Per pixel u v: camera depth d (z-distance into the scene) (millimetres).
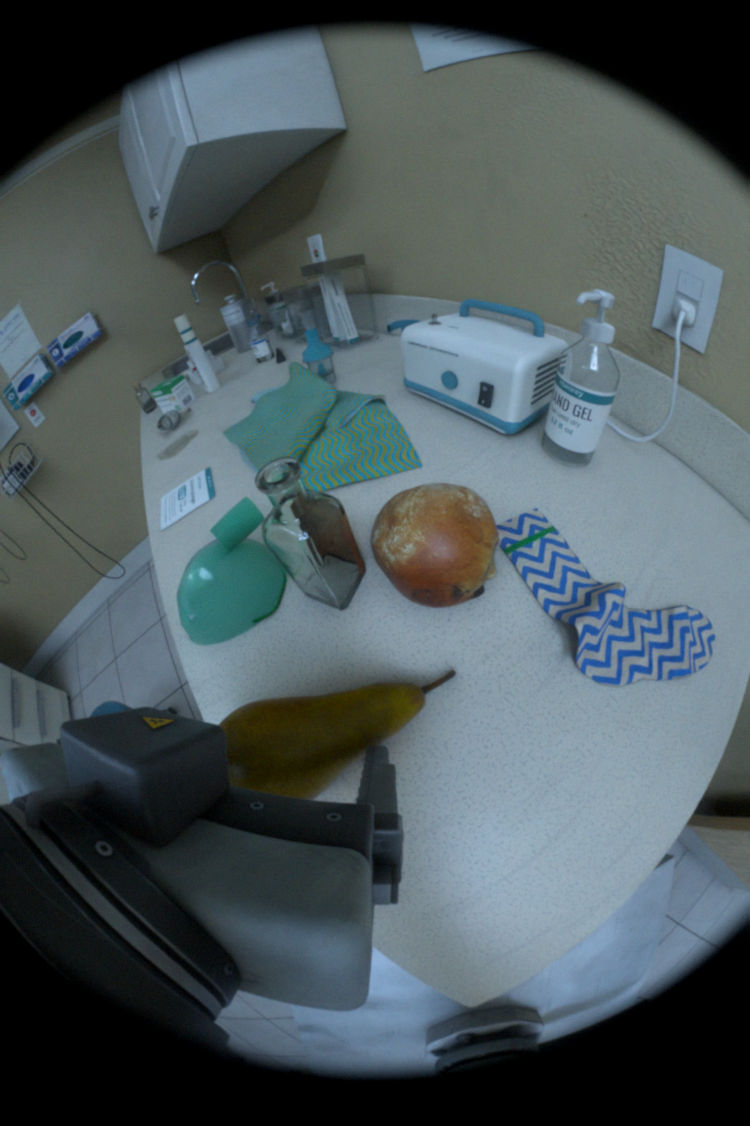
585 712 159
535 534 244
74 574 1245
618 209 109
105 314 682
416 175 239
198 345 492
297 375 435
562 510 256
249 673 217
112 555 1400
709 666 139
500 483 285
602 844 98
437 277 412
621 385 288
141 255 600
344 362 525
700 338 149
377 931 90
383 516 222
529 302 327
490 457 309
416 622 222
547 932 63
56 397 732
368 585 246
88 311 611
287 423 390
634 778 119
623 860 82
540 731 161
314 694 202
